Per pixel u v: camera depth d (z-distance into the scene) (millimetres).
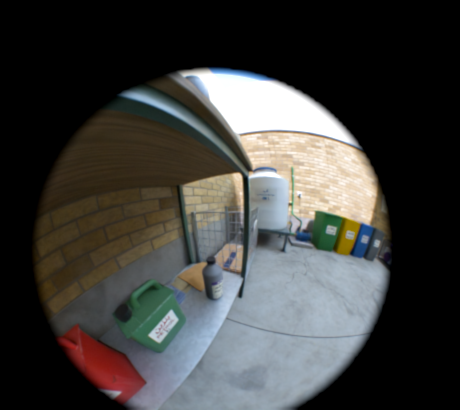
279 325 442
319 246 1123
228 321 547
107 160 96
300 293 607
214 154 220
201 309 438
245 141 1322
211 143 120
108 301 304
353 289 344
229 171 392
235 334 459
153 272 557
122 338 244
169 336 275
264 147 1229
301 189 1274
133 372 115
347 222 663
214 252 1249
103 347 107
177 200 636
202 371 273
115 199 302
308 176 1074
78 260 189
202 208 903
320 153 679
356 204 588
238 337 439
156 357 213
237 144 165
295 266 927
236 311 608
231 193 1504
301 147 848
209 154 218
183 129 74
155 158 182
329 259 870
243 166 289
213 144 123
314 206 1251
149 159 176
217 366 296
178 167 286
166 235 615
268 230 1257
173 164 251
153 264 553
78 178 74
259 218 1264
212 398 135
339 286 474
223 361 320
